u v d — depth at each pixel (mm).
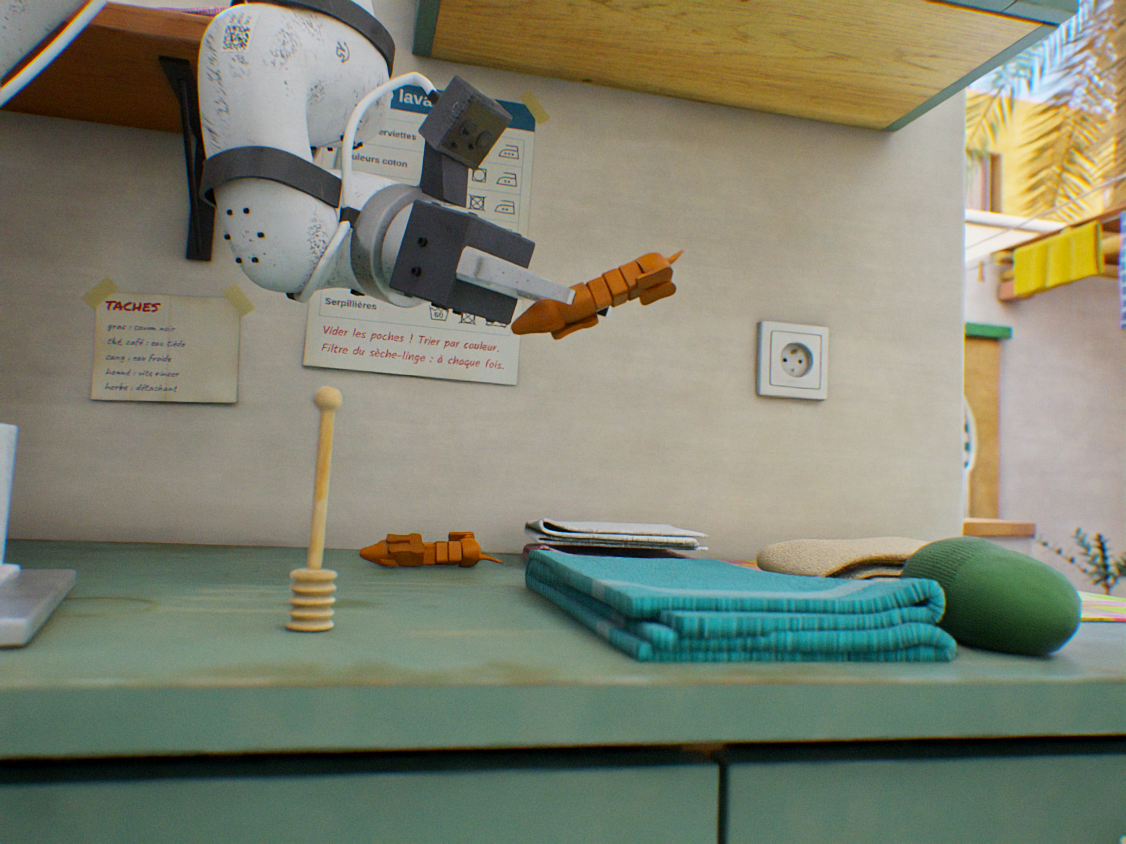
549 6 757
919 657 377
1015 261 2573
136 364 777
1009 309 4586
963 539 453
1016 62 5942
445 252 486
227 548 747
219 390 791
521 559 782
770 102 922
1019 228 4624
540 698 308
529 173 878
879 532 943
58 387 762
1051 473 4571
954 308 987
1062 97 7747
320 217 507
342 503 811
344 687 292
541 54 843
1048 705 357
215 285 799
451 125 507
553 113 890
